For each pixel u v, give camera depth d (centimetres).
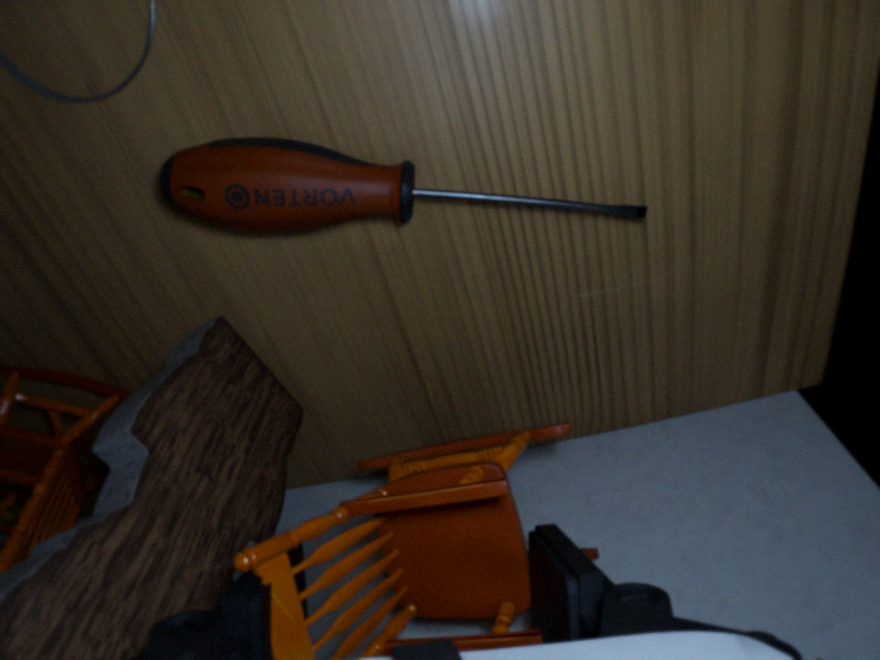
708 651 5.4
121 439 12.7
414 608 13.4
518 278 17.5
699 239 16.6
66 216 15.9
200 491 14.0
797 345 19.1
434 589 13.4
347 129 14.6
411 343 19.0
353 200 13.7
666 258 17.0
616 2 12.7
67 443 17.7
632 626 7.5
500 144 14.9
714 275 17.4
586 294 17.8
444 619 16.6
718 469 18.6
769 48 13.2
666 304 18.1
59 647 8.9
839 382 121.3
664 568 16.1
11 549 13.6
